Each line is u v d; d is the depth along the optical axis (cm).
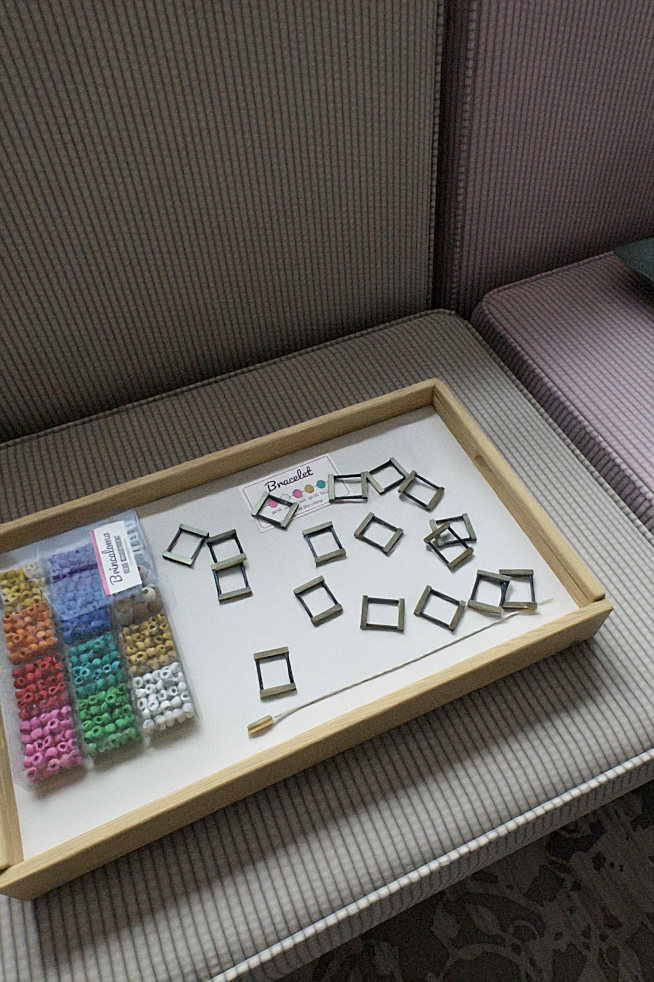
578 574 58.5
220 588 61.6
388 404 71.6
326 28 66.9
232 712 55.3
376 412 71.8
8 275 70.1
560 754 56.2
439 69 75.1
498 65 76.6
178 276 77.4
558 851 91.6
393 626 59.0
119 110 64.3
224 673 57.2
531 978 83.9
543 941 85.9
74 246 70.8
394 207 82.3
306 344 90.2
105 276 74.1
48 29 58.6
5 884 46.3
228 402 80.0
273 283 82.5
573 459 74.8
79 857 47.8
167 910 50.4
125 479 73.4
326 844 52.5
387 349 84.4
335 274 85.0
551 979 83.8
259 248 78.8
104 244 71.9
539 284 91.8
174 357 83.9
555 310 88.1
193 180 71.0
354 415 70.6
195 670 57.5
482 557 63.3
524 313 88.0
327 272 84.4
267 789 54.9
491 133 81.5
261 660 57.8
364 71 70.8
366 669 57.2
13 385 77.6
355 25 67.8
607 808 94.5
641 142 90.6
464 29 74.5
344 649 58.3
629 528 69.3
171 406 79.6
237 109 68.2
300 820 53.5
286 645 58.6
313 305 86.8
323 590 61.6
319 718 54.9
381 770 55.5
